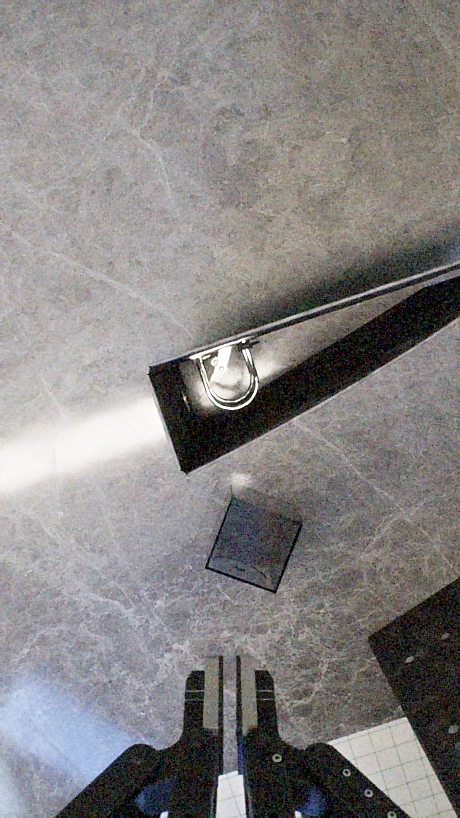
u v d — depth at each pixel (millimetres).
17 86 727
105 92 729
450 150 736
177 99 730
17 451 762
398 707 790
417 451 764
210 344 436
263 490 767
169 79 728
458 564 776
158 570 775
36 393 756
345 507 769
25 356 753
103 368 754
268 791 199
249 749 218
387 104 731
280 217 741
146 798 214
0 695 787
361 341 620
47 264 744
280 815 191
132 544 772
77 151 734
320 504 769
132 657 783
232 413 674
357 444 763
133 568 774
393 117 732
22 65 726
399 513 770
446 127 733
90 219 740
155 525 770
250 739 222
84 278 746
